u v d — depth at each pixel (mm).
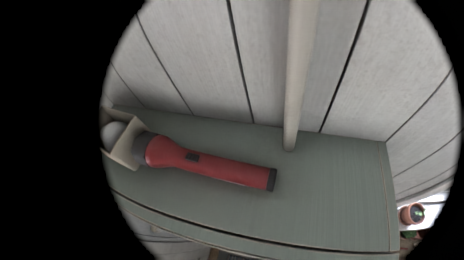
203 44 134
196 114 231
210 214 160
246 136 214
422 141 197
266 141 210
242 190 175
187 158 159
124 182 172
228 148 204
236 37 131
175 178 180
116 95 224
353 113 177
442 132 174
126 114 173
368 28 103
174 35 129
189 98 202
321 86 153
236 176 160
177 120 228
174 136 213
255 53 135
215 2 104
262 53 134
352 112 176
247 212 162
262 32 119
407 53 110
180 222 153
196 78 170
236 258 1358
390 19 94
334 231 152
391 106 158
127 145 164
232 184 178
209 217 158
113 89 211
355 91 151
